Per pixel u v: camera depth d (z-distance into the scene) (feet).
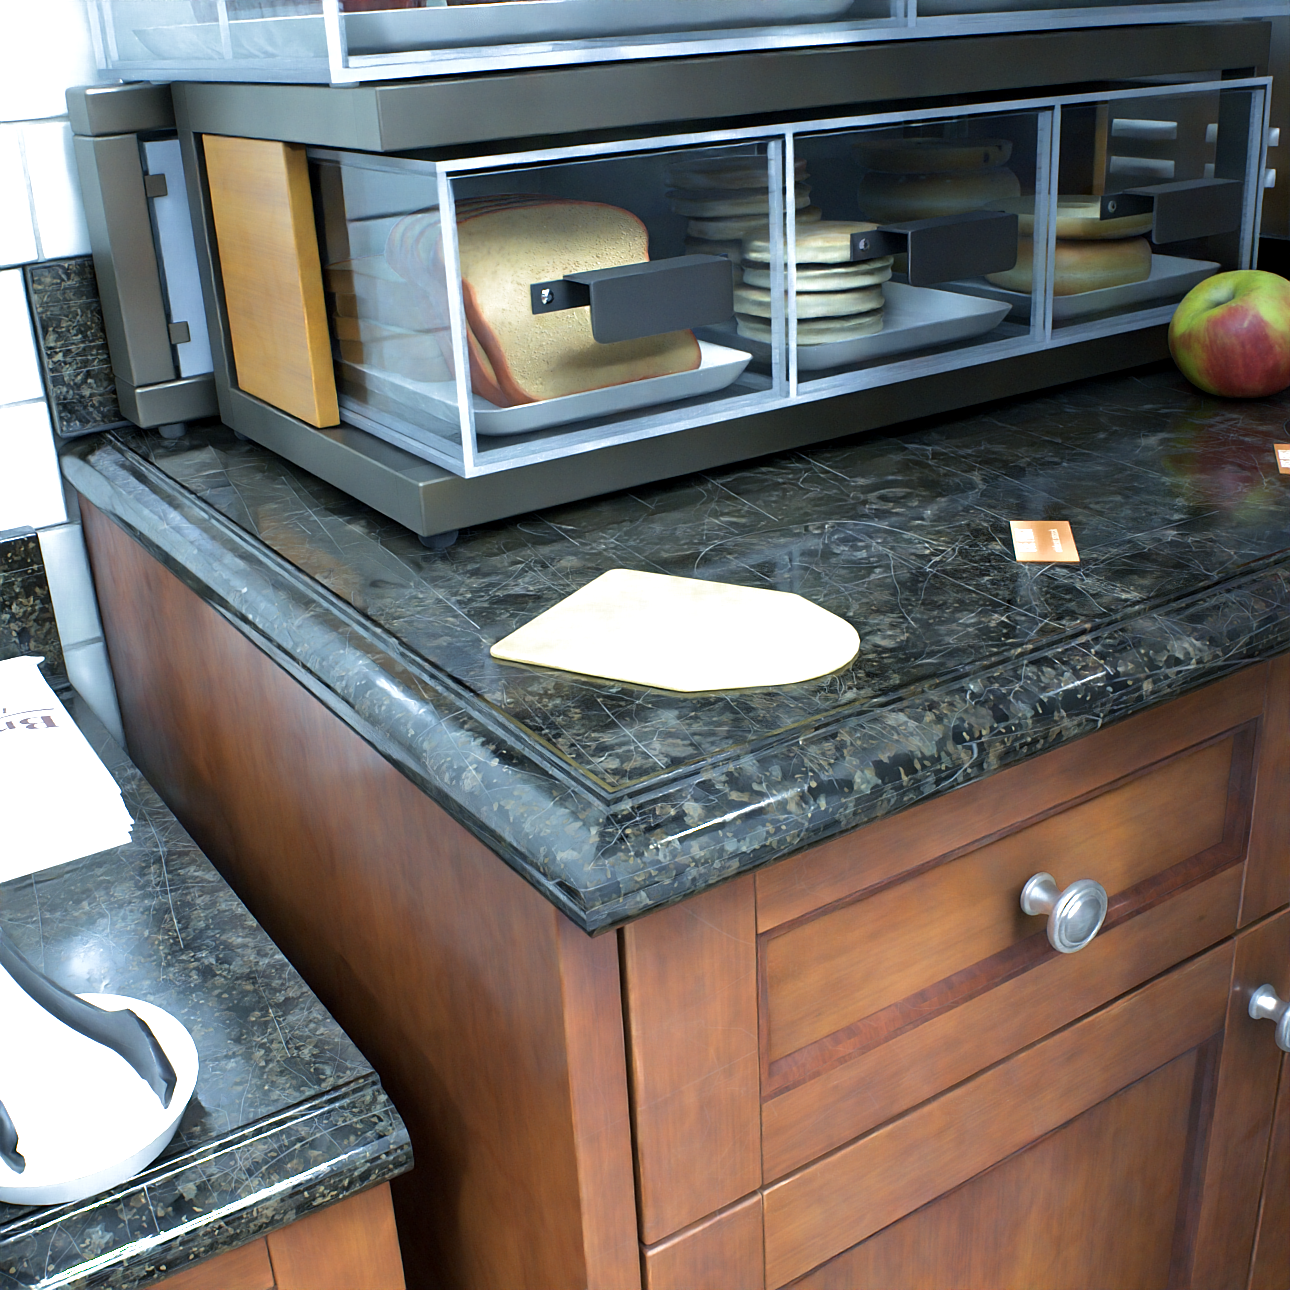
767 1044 1.801
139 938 2.215
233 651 2.345
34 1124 1.824
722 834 1.516
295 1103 1.861
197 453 2.793
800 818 1.562
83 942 2.212
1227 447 2.497
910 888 1.881
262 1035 1.989
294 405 2.534
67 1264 1.669
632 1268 1.786
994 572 2.025
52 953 2.189
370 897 2.073
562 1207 1.759
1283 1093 2.548
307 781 2.185
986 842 1.911
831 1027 1.879
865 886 1.797
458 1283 2.201
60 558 3.067
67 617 3.111
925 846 1.835
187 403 2.894
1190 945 2.237
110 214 2.713
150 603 2.741
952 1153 2.063
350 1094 1.887
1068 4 2.616
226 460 2.737
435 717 1.755
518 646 1.859
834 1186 1.941
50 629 3.026
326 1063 1.930
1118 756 1.996
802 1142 1.878
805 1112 1.863
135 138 2.697
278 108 2.252
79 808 2.410
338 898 2.204
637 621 1.913
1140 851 2.133
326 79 1.917
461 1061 1.928
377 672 1.882
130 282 2.769
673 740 1.620
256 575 2.227
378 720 1.807
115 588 2.966
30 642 3.012
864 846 1.775
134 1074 1.905
